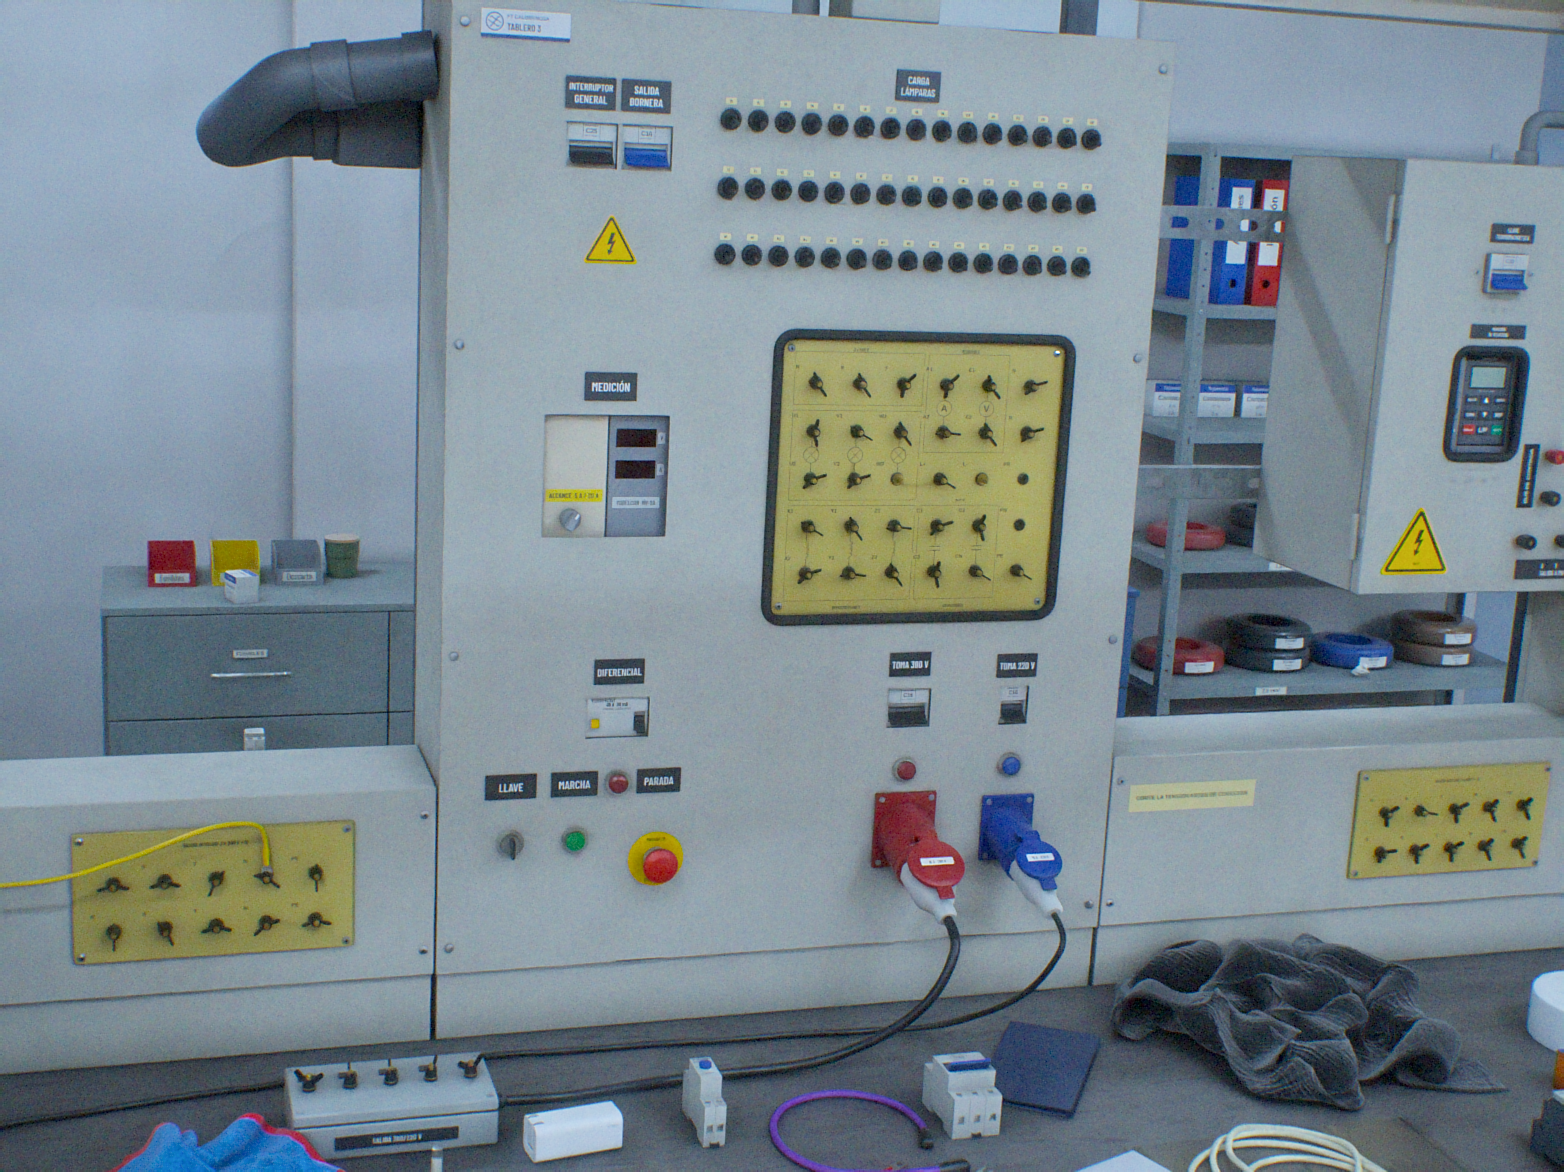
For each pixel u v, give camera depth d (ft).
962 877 7.384
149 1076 6.978
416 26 15.400
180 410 15.881
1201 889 8.194
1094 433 7.605
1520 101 18.837
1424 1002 8.174
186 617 14.424
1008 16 17.031
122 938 6.915
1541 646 9.067
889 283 7.235
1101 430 7.611
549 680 7.182
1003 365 7.448
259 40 15.460
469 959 7.322
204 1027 7.104
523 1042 7.390
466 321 6.819
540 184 6.792
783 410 7.233
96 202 15.367
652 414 7.081
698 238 6.993
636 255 6.941
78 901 6.843
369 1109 6.480
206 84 15.416
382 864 7.147
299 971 7.142
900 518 7.459
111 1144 6.504
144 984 6.987
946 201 7.148
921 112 7.130
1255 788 8.165
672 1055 7.348
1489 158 18.872
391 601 14.898
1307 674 18.253
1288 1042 7.324
